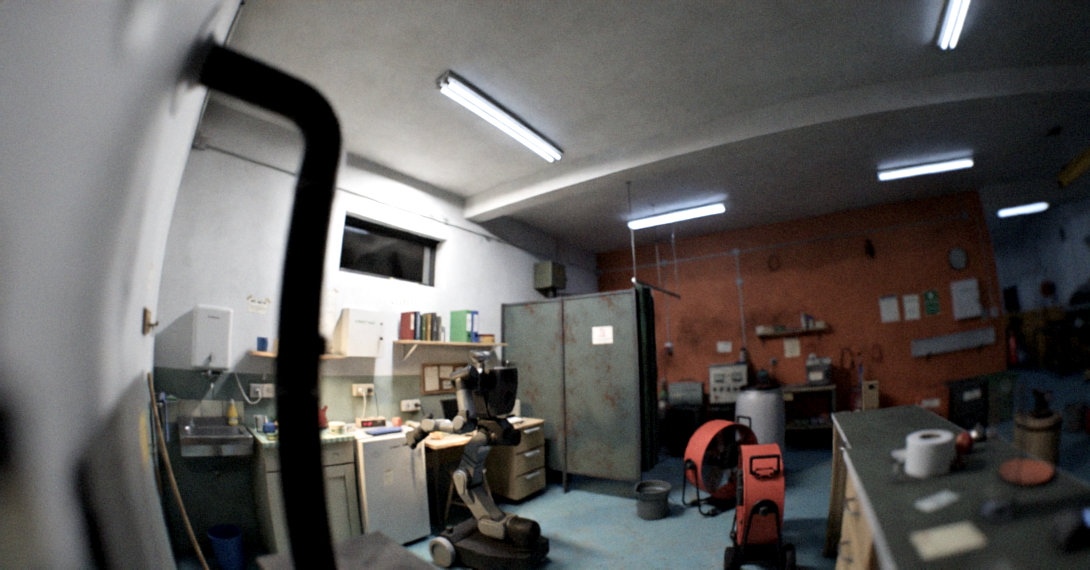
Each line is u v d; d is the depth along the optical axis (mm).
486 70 2001
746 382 4203
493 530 1968
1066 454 987
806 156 2909
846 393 3813
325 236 813
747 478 1767
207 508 1409
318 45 1589
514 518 2017
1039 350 3536
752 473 1759
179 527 1202
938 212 3375
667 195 3893
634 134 2736
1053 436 973
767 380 4057
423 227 3352
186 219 1637
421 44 1736
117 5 100
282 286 733
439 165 3118
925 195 3446
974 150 2253
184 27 325
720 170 3288
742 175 3370
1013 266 4638
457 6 1513
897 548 433
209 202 1777
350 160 2753
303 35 1490
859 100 1895
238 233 1949
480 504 2094
